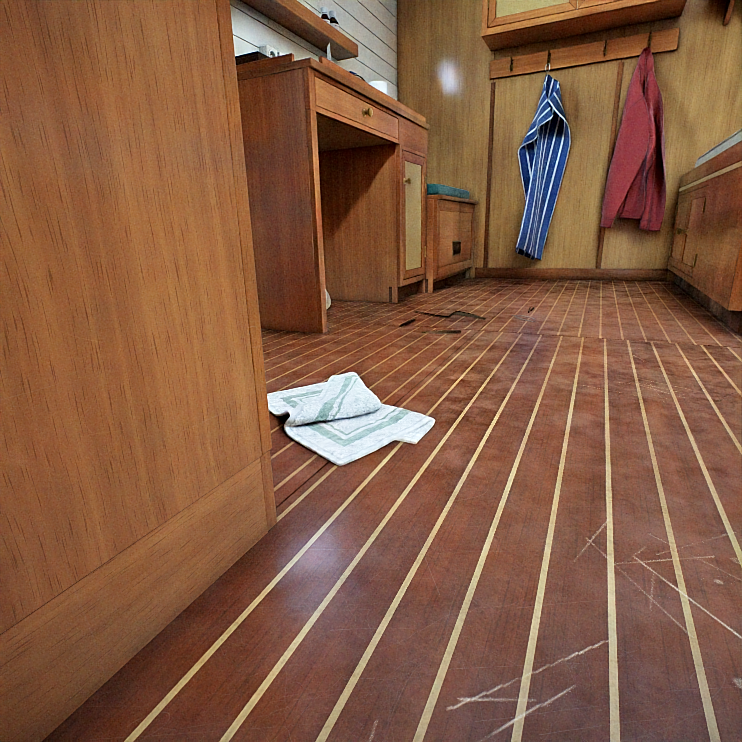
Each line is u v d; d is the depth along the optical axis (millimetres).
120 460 330
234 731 302
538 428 738
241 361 435
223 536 437
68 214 281
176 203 351
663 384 922
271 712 313
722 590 405
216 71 373
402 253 1993
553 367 1051
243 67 1339
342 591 416
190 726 305
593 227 2586
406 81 2805
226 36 379
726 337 1276
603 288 2302
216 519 426
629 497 546
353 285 2111
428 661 347
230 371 423
